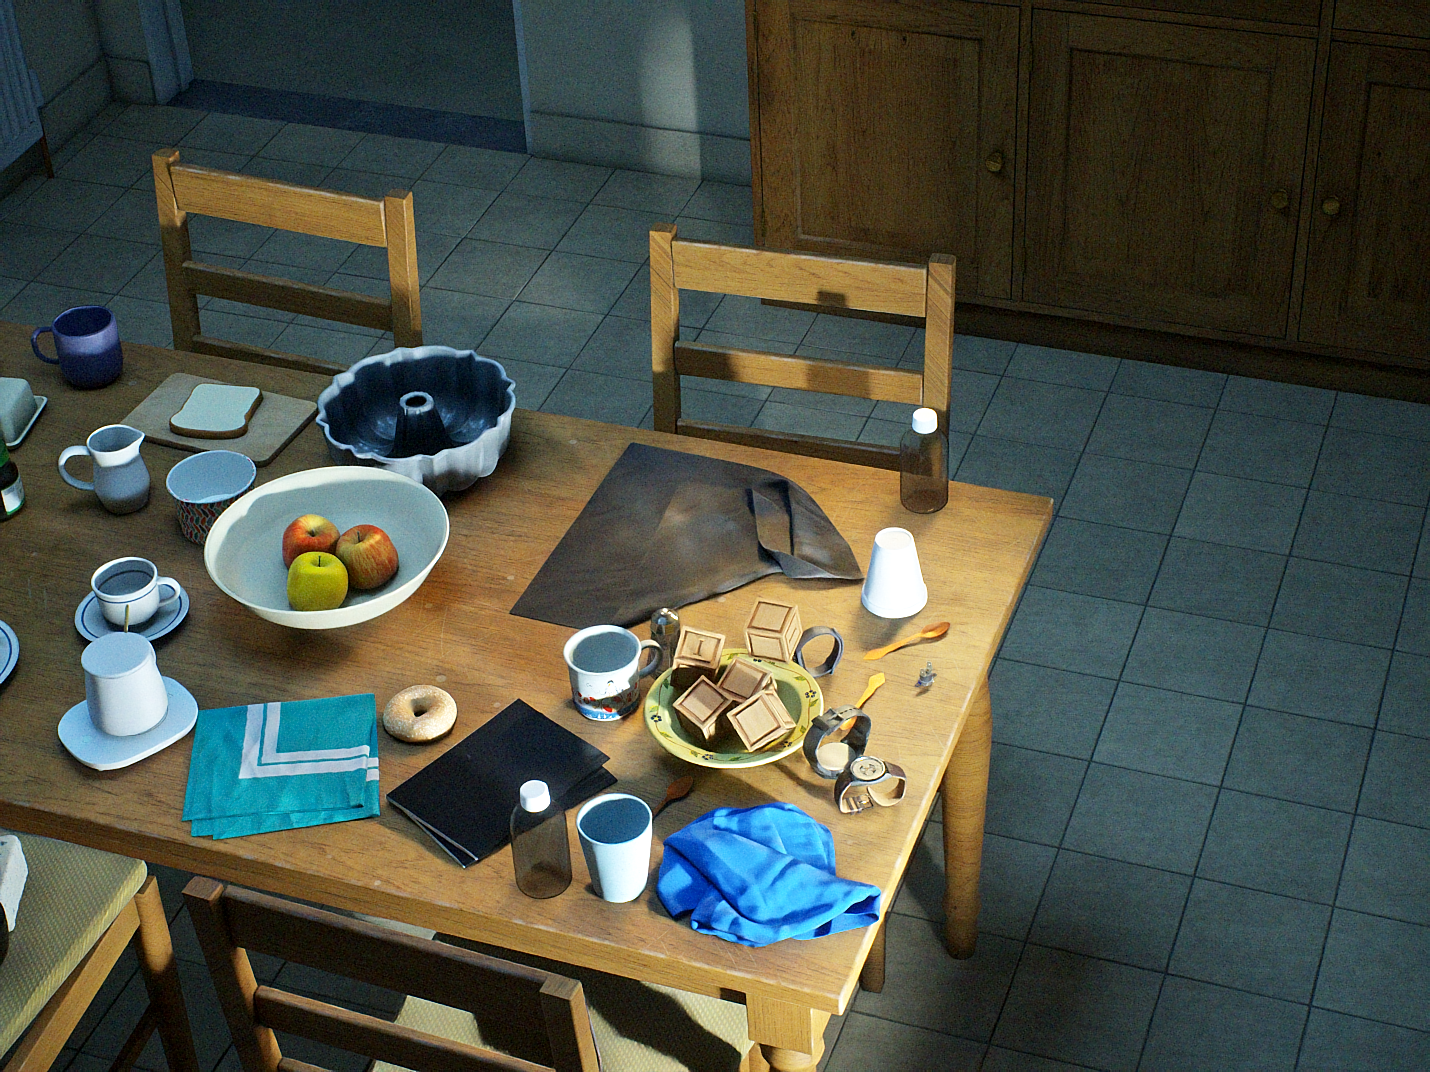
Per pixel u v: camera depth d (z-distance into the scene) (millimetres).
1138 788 3928
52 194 5633
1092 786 3937
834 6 4625
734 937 2665
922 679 2976
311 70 6047
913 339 4972
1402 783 3904
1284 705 4061
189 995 3693
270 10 6323
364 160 5677
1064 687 4126
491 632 3102
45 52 5699
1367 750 3968
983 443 4680
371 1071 2953
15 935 3159
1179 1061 3493
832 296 3454
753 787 2856
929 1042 3545
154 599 3119
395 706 2961
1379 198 4466
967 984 3627
